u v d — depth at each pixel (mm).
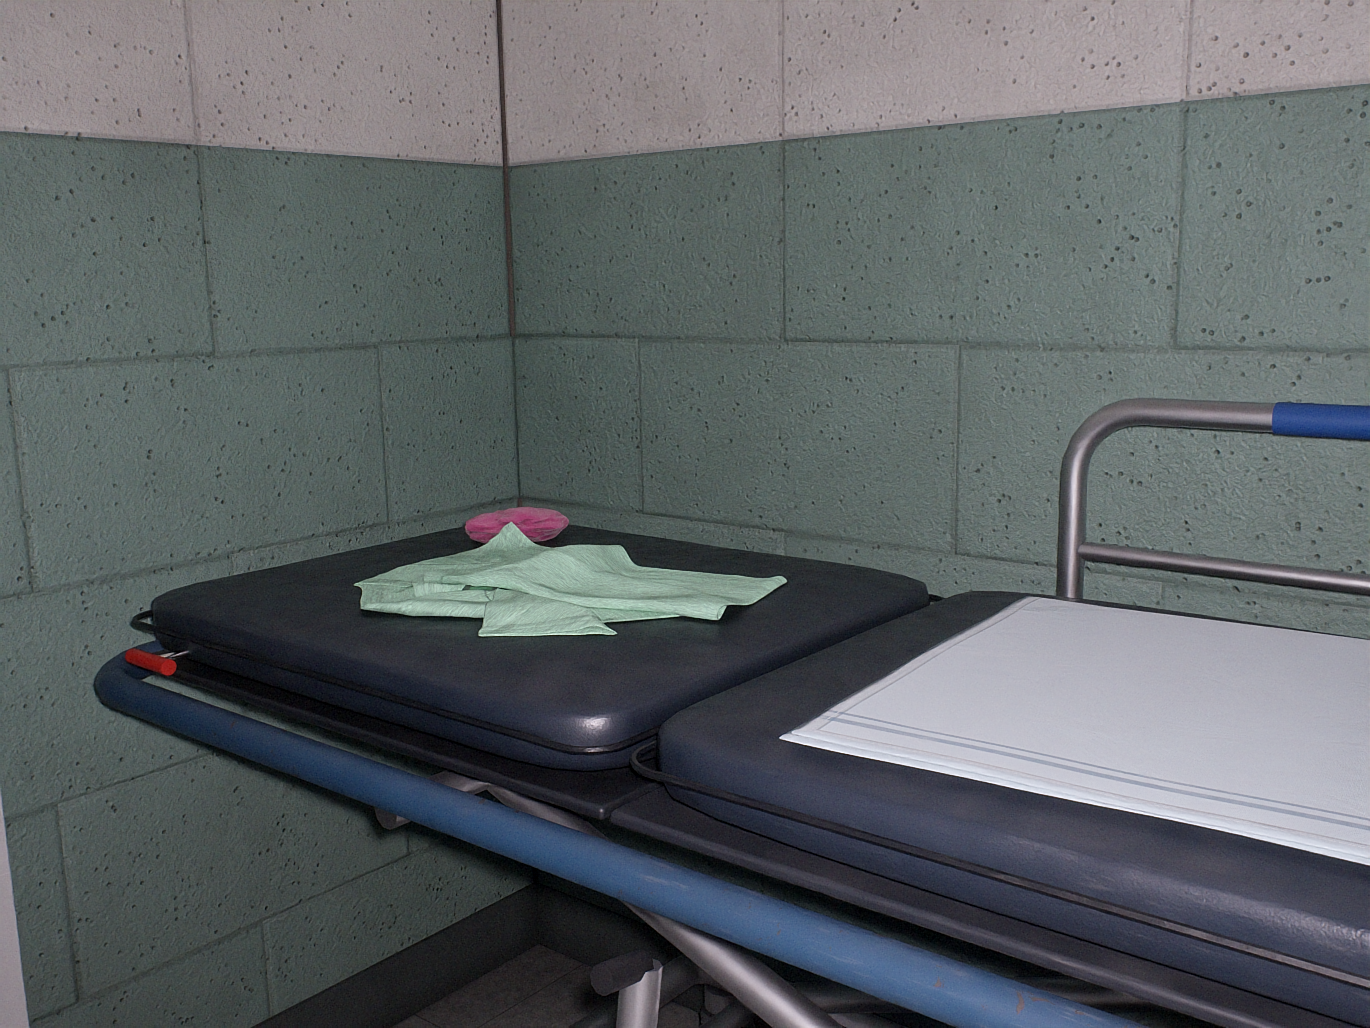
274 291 1465
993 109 1282
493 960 1840
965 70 1294
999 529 1346
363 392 1574
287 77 1452
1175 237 1193
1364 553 1132
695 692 920
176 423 1389
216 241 1404
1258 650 918
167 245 1362
